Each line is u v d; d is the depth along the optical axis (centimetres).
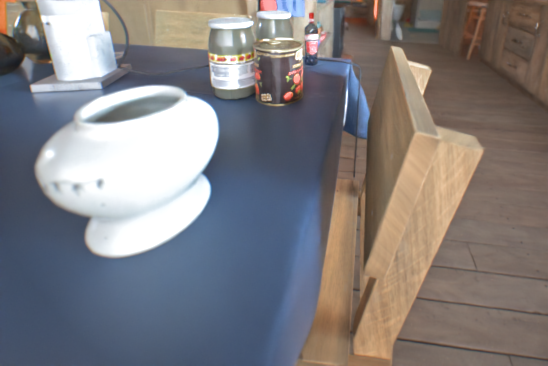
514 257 102.3
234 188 32.6
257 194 31.8
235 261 24.3
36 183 32.0
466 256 101.9
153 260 24.1
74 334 18.9
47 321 19.5
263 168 36.1
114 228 24.6
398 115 38.0
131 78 63.3
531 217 120.2
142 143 22.5
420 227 35.4
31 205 29.1
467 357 74.5
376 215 35.6
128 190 21.3
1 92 53.7
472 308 85.7
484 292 90.3
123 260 24.0
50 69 66.5
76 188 20.2
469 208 123.5
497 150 167.3
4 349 18.0
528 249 106.3
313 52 76.4
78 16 54.8
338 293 48.8
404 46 414.8
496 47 304.2
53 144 22.2
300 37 190.4
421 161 29.4
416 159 29.3
